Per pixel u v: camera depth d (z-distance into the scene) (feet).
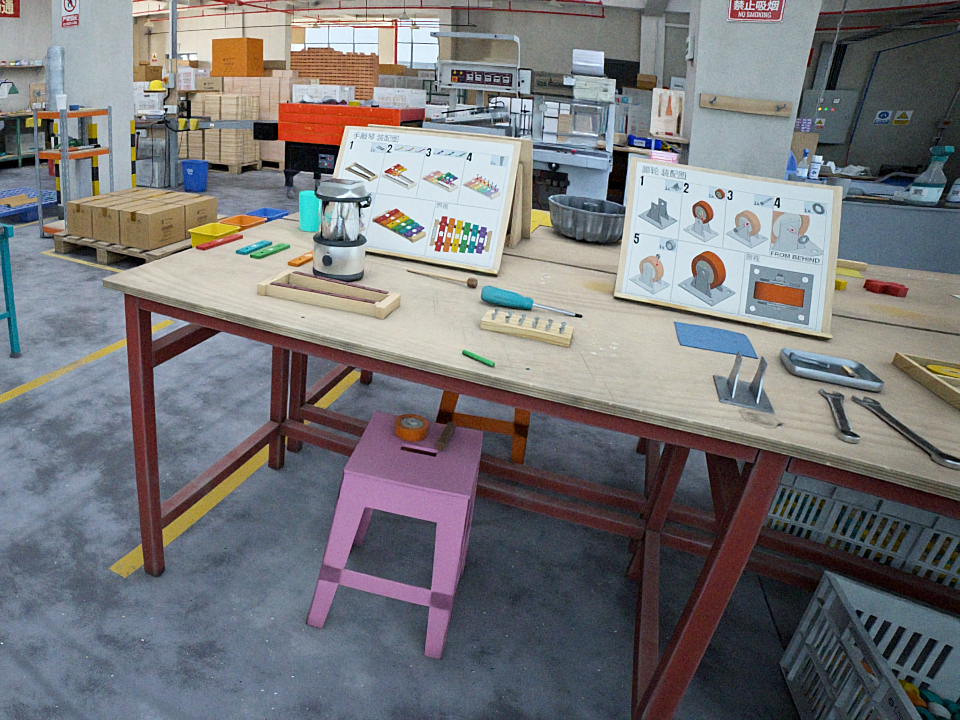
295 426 6.146
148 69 32.437
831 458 1.878
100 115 15.473
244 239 5.155
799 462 2.015
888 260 6.534
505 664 3.739
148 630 4.263
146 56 59.332
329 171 20.071
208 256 4.662
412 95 24.153
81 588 4.669
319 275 4.109
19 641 4.048
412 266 4.425
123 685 3.734
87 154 15.354
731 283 3.278
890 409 2.166
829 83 28.847
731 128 7.892
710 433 2.149
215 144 26.889
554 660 3.699
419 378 3.068
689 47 8.368
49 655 3.948
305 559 5.059
